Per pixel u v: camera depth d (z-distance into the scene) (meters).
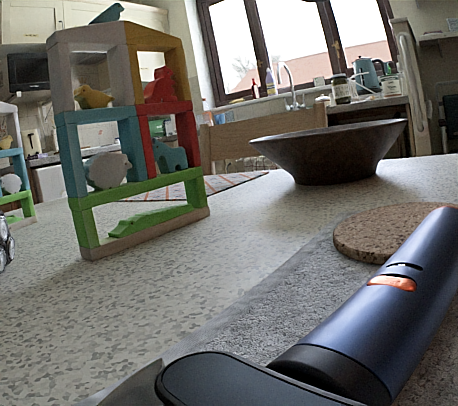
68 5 2.225
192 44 2.925
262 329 0.124
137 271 0.226
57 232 0.397
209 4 2.928
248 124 1.016
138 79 0.302
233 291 0.172
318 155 0.370
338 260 0.173
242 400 0.051
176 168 0.344
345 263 0.166
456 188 0.254
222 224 0.315
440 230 0.100
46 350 0.130
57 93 0.252
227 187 0.514
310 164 0.389
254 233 0.269
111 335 0.142
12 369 0.112
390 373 0.053
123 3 2.608
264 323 0.128
